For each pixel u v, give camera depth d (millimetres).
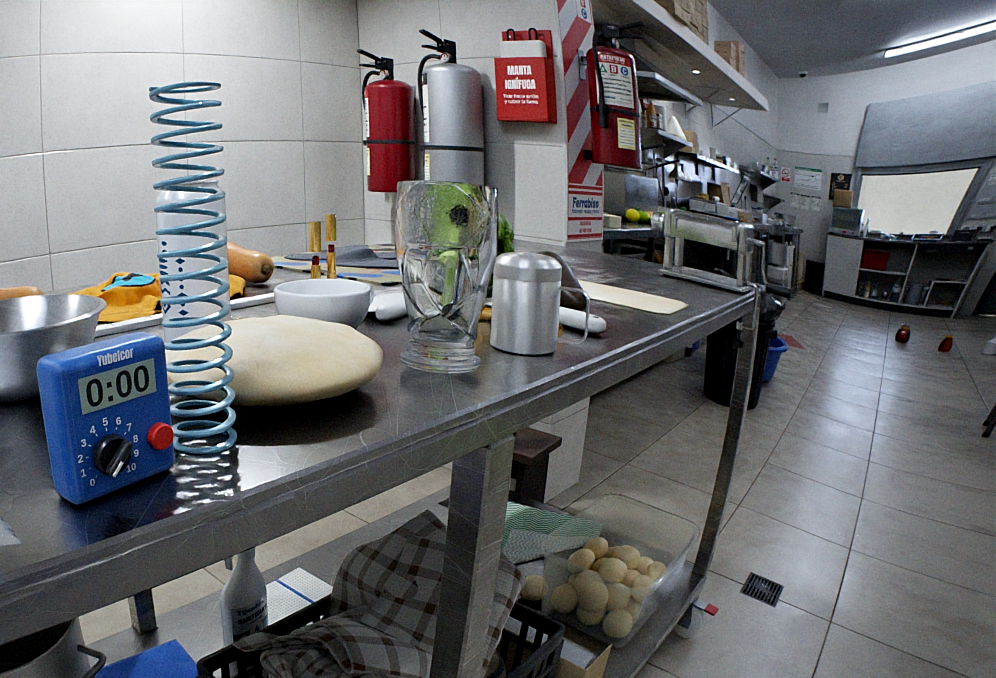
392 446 463
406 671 762
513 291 626
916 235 5654
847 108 6066
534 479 1940
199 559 386
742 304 1024
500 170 1932
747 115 5644
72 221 1804
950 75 5415
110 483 389
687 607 1321
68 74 1659
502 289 636
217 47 1901
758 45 5356
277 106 2094
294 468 422
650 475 2279
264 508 406
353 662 736
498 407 533
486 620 626
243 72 1982
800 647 1260
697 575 1374
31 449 462
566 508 2103
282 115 2116
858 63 5609
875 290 6057
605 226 2489
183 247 614
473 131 1815
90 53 1676
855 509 1830
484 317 774
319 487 430
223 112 1985
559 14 1578
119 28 1697
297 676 786
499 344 656
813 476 2118
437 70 1764
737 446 1242
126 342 382
